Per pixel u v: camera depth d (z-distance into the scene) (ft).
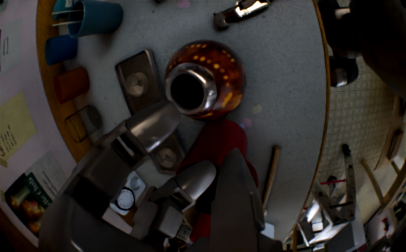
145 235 0.244
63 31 0.832
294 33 0.484
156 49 0.700
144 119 0.269
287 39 0.508
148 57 0.675
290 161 0.751
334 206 1.814
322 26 0.418
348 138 3.043
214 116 0.509
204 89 0.400
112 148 0.230
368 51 0.385
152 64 0.699
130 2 0.605
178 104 0.467
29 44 0.563
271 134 0.720
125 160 0.264
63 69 1.012
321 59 0.486
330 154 3.467
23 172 0.516
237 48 0.595
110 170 0.213
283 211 0.963
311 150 0.682
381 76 0.342
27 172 0.558
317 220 4.953
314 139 0.651
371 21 0.234
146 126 0.269
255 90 0.653
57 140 0.977
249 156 0.817
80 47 0.845
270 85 0.621
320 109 0.580
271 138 0.729
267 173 0.834
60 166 0.955
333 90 2.770
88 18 0.446
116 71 0.777
